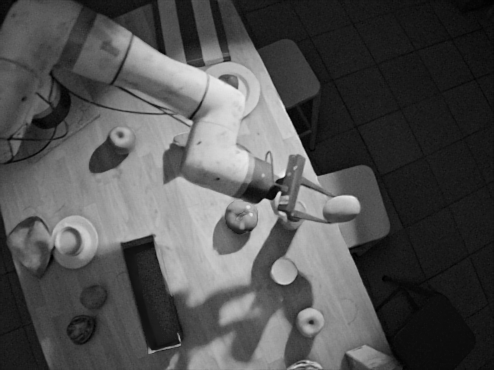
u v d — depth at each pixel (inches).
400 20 92.93
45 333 41.79
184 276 43.75
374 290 78.74
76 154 46.54
